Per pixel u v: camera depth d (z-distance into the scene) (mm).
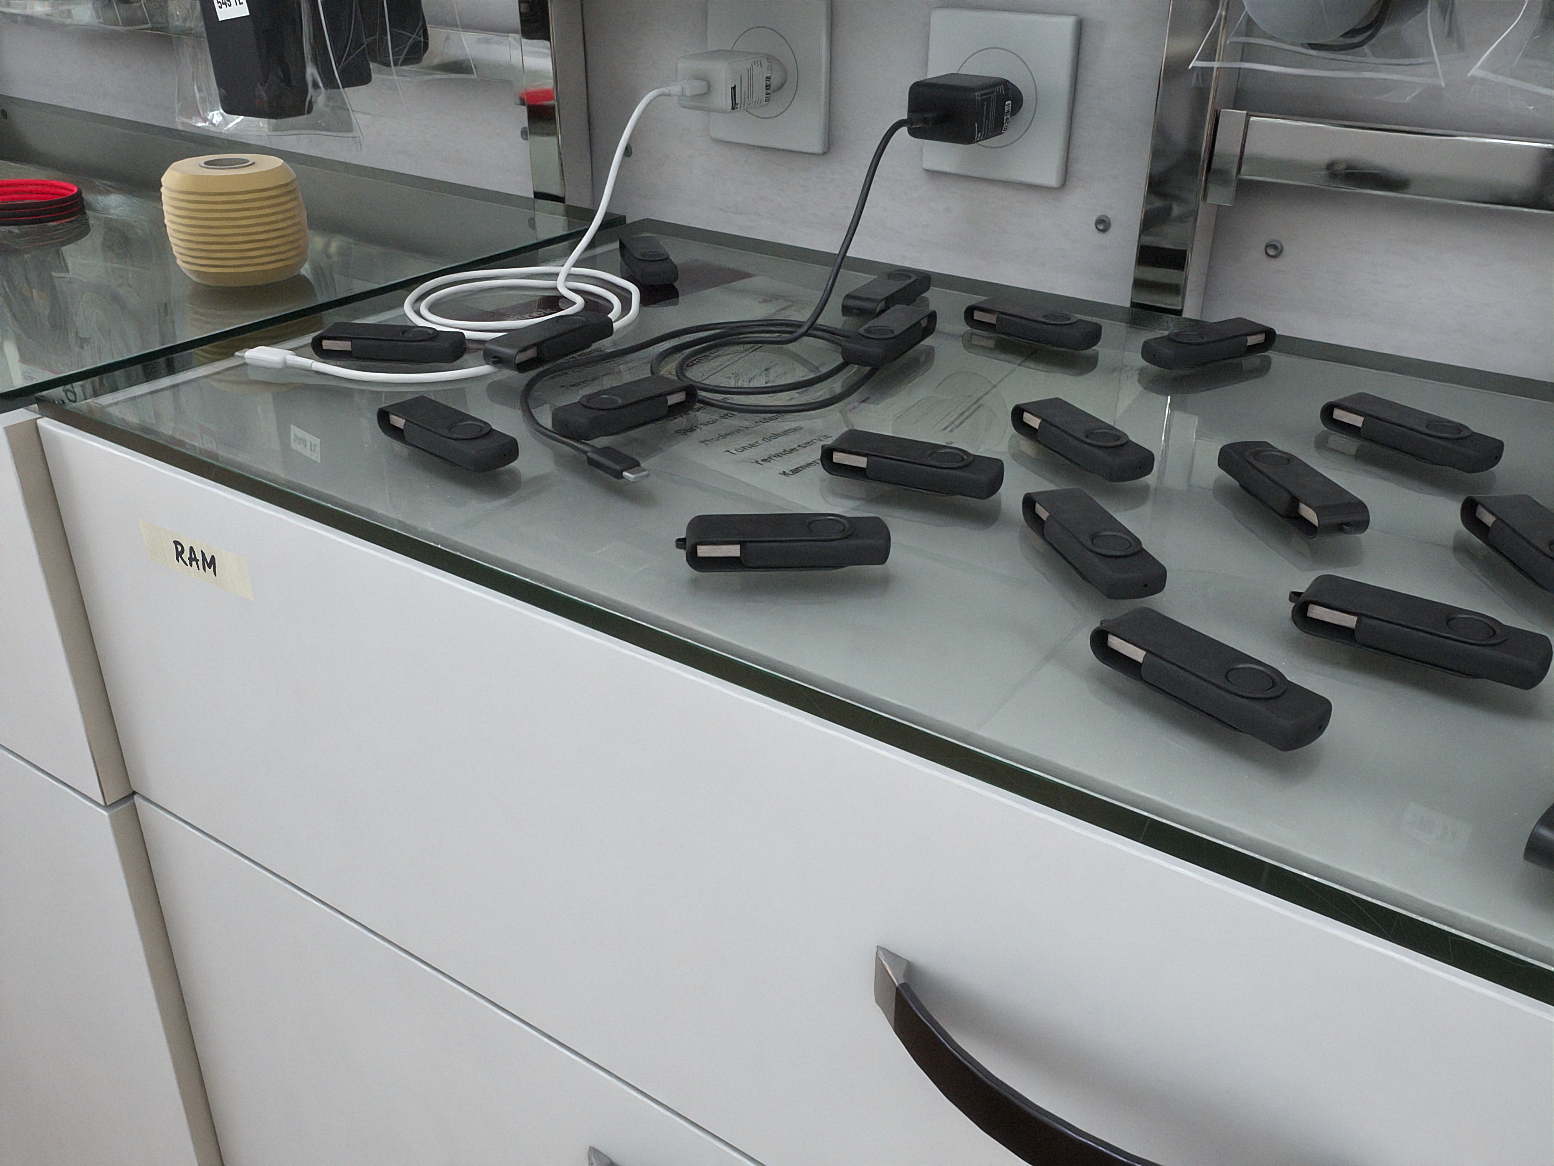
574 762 468
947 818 379
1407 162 625
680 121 873
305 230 739
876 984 416
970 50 736
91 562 617
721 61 761
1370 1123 337
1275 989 338
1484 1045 312
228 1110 770
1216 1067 358
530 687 467
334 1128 697
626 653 431
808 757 402
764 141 832
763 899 438
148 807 681
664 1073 508
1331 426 561
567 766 471
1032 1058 395
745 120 834
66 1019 831
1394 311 673
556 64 877
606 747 455
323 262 811
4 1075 945
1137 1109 379
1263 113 658
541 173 916
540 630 452
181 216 705
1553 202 599
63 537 624
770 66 786
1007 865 373
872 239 824
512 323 668
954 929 394
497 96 954
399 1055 626
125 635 625
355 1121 680
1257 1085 353
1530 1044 305
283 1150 746
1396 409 547
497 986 554
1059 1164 362
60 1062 867
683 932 469
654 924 477
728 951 458
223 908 675
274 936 655
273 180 712
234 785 620
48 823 730
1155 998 361
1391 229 660
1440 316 662
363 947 607
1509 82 611
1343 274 679
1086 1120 392
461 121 982
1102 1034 376
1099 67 710
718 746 423
